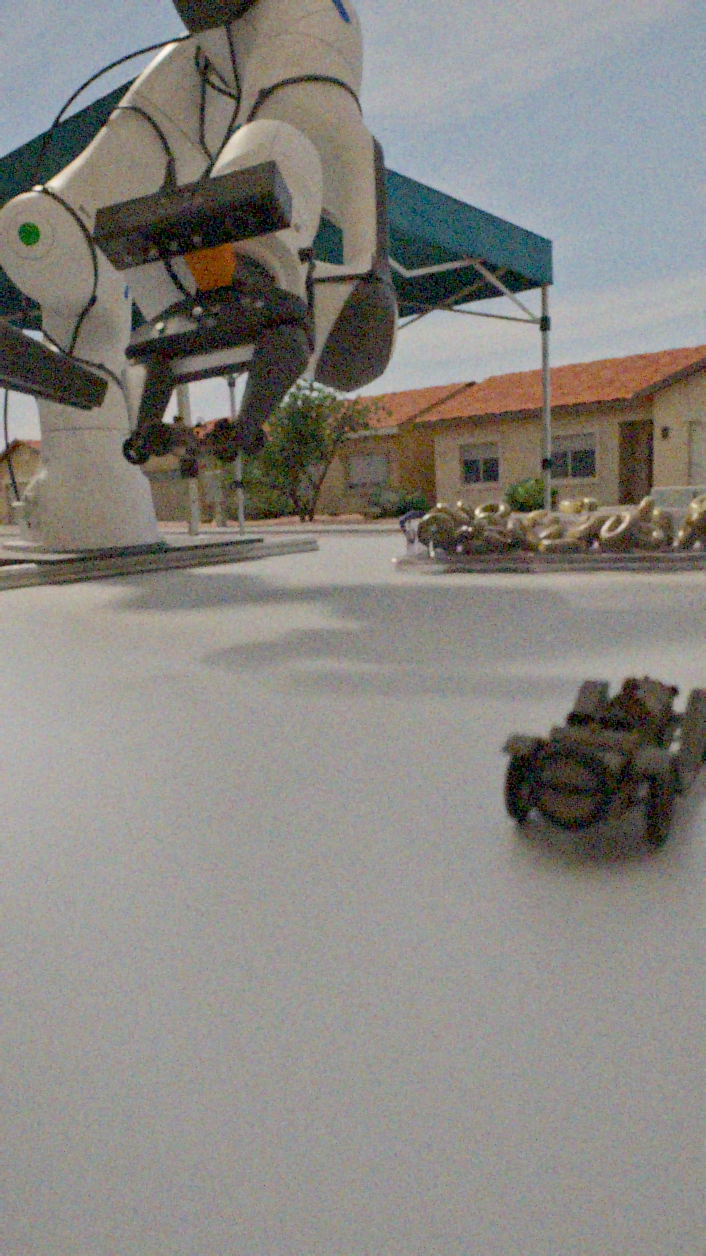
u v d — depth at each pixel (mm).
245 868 174
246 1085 110
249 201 481
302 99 724
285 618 525
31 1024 125
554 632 428
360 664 373
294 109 727
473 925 147
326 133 729
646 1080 107
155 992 131
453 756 239
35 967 140
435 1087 107
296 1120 103
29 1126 104
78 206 877
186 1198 92
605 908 150
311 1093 107
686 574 651
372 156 740
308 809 204
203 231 502
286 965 137
